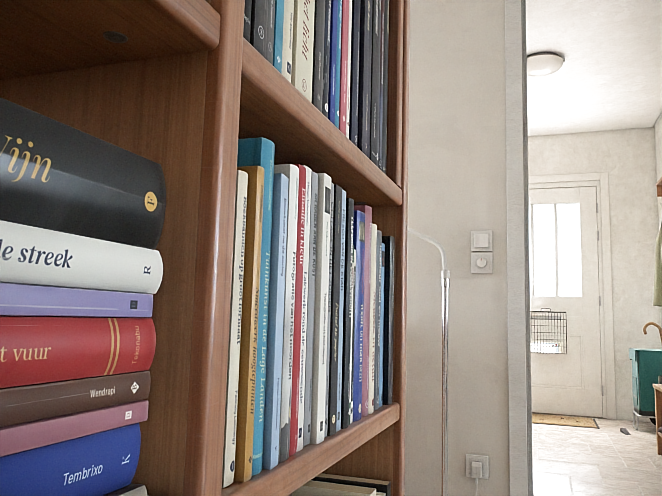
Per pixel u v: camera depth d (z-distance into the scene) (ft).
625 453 12.569
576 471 10.922
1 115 0.804
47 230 0.884
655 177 17.504
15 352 0.807
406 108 3.066
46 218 0.881
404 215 2.989
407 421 7.430
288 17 1.725
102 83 1.379
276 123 1.768
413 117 7.907
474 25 7.788
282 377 1.646
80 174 0.932
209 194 1.245
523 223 7.229
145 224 1.091
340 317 2.148
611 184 17.879
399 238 2.974
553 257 18.219
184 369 1.212
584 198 18.082
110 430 1.002
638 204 17.564
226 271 1.272
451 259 7.502
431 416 7.340
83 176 0.937
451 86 7.787
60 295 0.890
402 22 3.068
